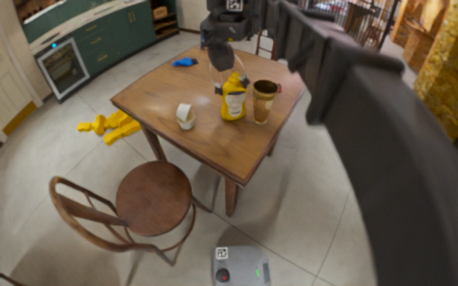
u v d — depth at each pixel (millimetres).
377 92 60
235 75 581
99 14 1932
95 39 2028
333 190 1314
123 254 1017
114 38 2283
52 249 934
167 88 856
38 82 1895
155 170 913
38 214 1089
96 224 1126
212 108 760
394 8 1280
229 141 653
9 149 1539
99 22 1926
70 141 1622
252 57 1059
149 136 1051
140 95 829
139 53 2852
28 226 996
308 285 905
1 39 983
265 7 199
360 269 915
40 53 1422
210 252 1066
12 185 1217
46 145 1587
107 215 633
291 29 133
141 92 844
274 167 1455
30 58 1590
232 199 927
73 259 929
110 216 650
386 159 56
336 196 1281
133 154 1528
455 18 746
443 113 1584
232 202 961
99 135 1669
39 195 1205
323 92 93
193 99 798
